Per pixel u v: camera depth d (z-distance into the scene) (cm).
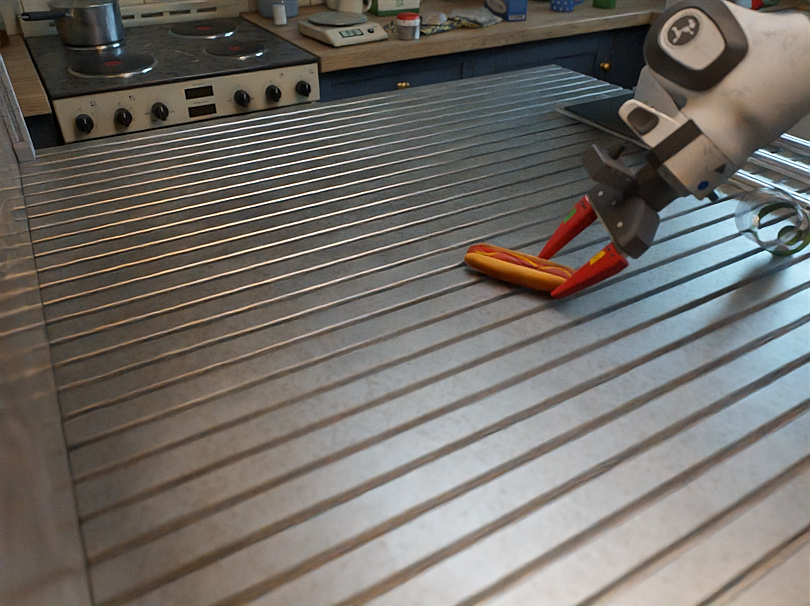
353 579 45.3
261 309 72.9
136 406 59.7
